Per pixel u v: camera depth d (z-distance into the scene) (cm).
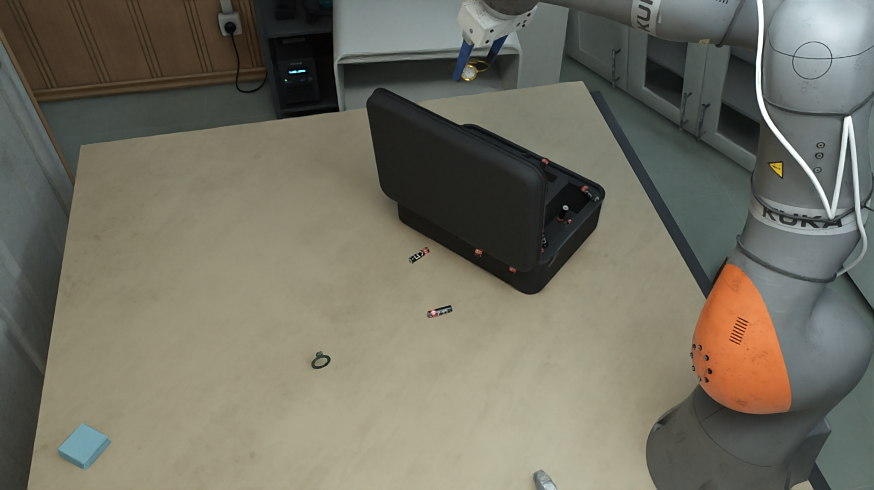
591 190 160.5
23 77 199.8
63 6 300.1
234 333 148.9
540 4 292.5
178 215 170.2
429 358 145.5
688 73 295.2
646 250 164.7
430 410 138.0
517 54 212.8
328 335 148.8
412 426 135.8
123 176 178.5
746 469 114.3
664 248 165.1
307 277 158.6
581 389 141.3
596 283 158.4
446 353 146.3
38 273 194.4
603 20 318.0
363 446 133.1
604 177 180.1
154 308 152.7
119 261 160.9
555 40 306.2
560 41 307.0
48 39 308.9
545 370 144.0
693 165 305.4
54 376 141.9
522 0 104.8
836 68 76.9
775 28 81.0
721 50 272.6
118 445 132.7
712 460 116.6
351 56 205.7
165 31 316.1
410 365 144.4
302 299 154.7
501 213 135.7
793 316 93.8
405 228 168.3
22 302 182.0
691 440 119.4
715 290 101.4
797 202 88.9
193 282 157.3
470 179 134.6
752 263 95.5
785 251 91.9
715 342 99.1
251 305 153.5
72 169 299.8
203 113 324.2
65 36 309.4
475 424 136.2
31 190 196.5
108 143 186.3
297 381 141.8
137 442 133.1
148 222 168.6
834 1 77.5
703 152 310.8
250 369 143.4
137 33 314.7
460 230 148.7
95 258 161.4
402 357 145.6
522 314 152.8
